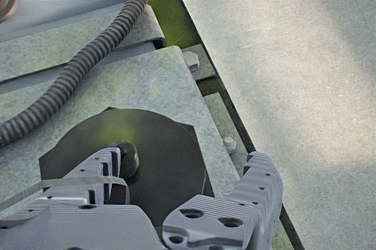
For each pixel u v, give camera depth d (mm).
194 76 671
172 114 548
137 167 344
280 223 582
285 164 1187
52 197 209
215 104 652
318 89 1274
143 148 356
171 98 557
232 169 520
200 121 544
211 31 1361
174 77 569
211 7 1397
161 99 557
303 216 1131
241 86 1284
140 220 172
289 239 576
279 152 1201
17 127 527
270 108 1254
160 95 559
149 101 556
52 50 599
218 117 644
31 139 538
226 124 639
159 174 348
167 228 170
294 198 1150
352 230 1115
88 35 607
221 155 526
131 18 593
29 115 532
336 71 1296
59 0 631
